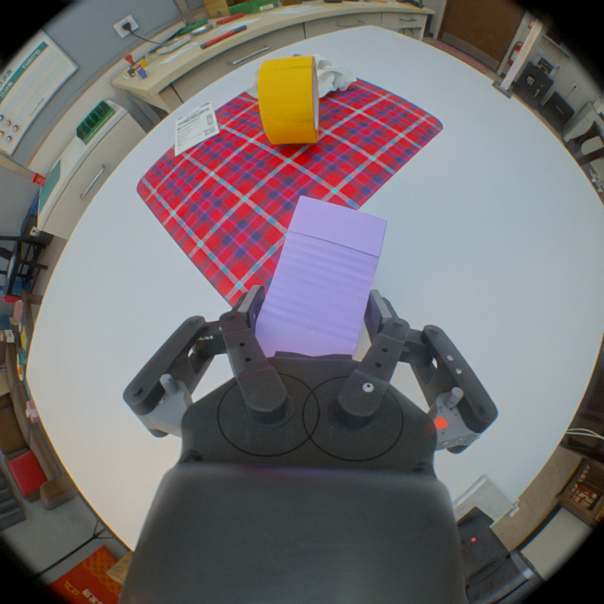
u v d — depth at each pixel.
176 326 0.226
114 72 0.333
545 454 0.130
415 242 0.200
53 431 0.258
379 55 0.243
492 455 0.156
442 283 0.192
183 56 0.261
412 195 0.205
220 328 0.105
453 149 0.203
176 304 0.228
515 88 0.765
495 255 0.184
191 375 0.091
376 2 0.244
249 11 0.273
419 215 0.202
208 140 0.251
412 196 0.205
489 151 0.195
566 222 0.160
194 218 0.235
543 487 0.499
